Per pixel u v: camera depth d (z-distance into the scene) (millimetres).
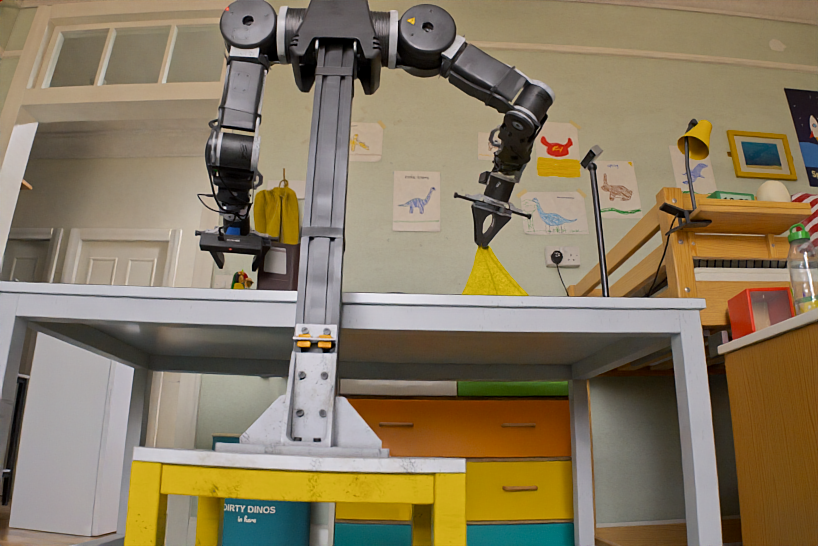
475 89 978
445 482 603
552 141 2681
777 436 1084
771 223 1386
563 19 2932
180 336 1343
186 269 4345
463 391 1846
